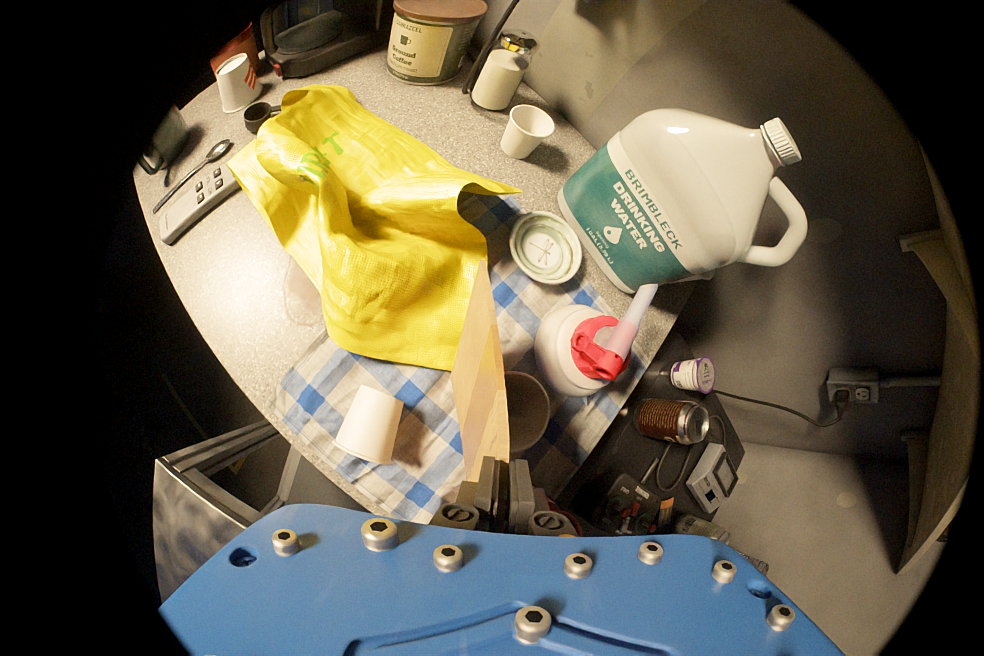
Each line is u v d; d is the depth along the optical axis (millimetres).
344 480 264
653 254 315
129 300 387
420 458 299
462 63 289
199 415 707
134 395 496
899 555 194
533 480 354
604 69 279
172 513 154
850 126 124
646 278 356
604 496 437
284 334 241
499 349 169
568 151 390
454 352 305
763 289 405
